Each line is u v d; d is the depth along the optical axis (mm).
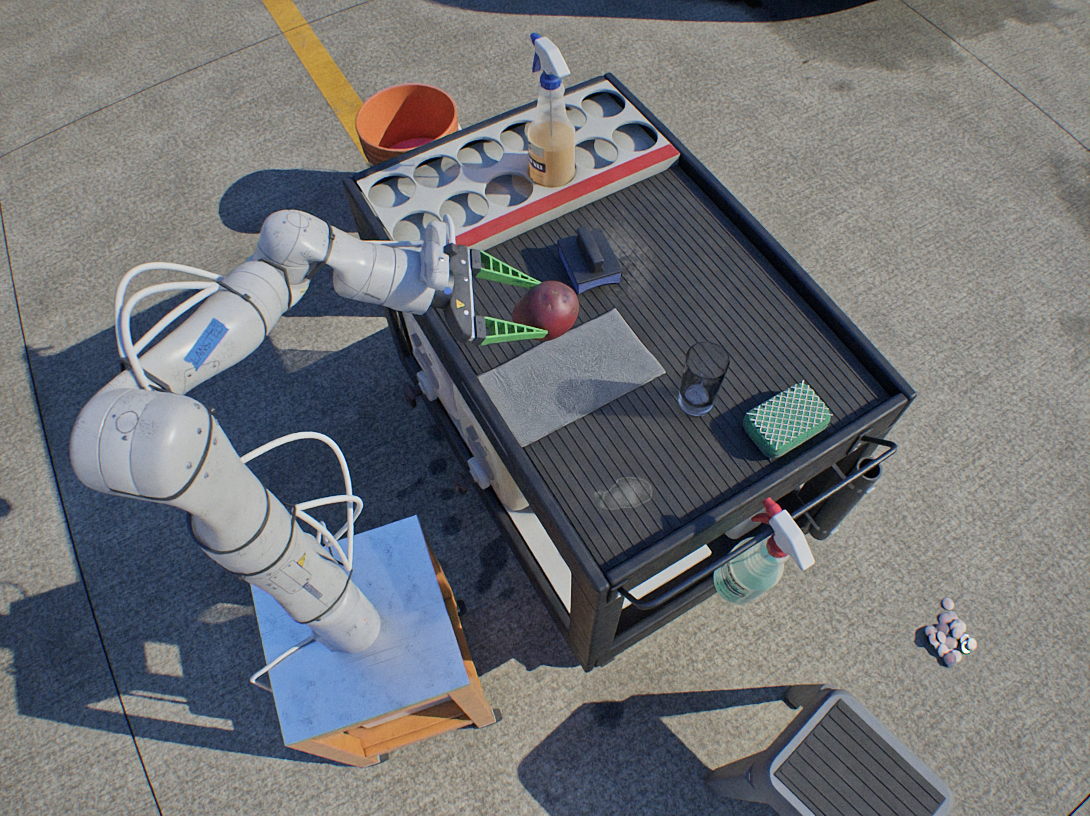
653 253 1400
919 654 1796
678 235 1421
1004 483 2013
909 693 1751
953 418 2114
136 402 598
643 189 1479
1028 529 1946
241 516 714
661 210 1452
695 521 1124
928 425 2104
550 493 1148
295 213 837
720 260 1392
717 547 1741
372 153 2172
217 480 652
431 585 1282
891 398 1222
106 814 1614
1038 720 1704
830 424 1227
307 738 1160
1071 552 1911
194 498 626
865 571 1902
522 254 1399
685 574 1711
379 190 1490
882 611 1851
